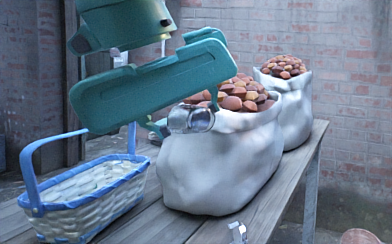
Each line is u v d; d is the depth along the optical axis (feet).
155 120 6.812
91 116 0.946
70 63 8.021
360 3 5.484
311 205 4.776
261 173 2.188
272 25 5.929
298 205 6.156
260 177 2.169
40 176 7.689
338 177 5.880
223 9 6.162
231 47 6.188
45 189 1.678
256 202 2.118
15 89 7.694
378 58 5.504
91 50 0.994
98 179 1.979
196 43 1.138
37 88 7.528
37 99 7.570
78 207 1.499
